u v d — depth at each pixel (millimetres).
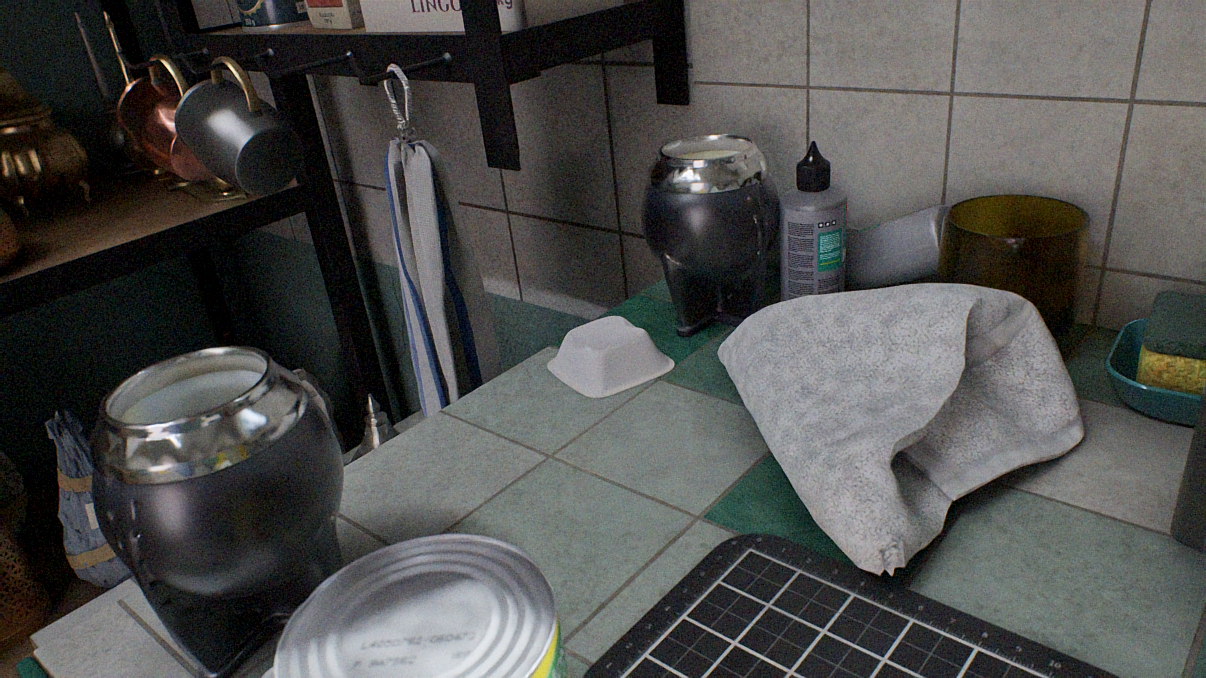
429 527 440
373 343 1105
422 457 499
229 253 1353
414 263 605
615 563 402
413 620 239
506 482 468
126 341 1266
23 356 1169
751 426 491
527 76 555
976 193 562
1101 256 529
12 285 790
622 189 777
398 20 642
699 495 440
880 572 361
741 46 628
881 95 576
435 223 548
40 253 868
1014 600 356
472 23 538
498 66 539
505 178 873
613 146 762
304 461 337
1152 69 473
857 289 602
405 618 240
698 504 434
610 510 437
